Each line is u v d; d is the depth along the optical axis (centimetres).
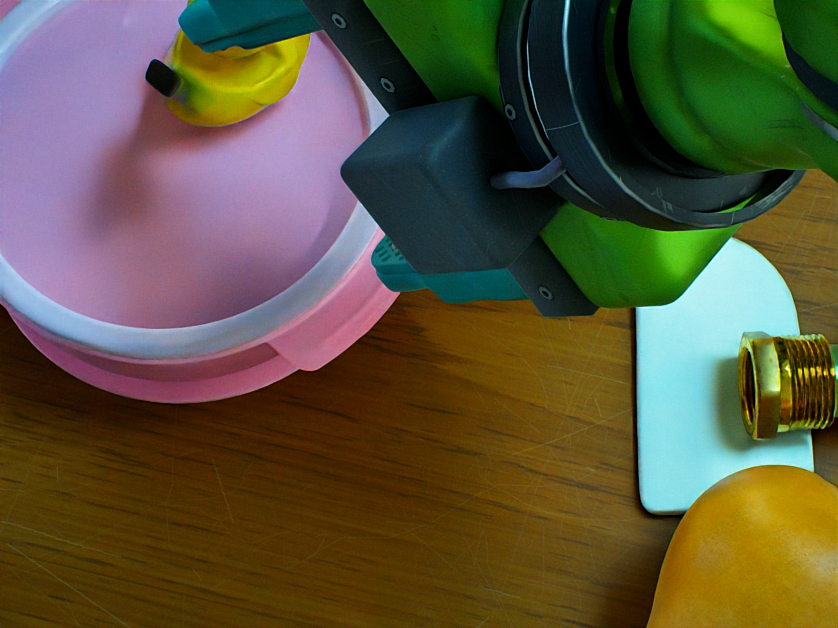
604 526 61.5
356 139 61.6
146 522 61.7
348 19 45.5
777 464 61.4
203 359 59.0
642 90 40.5
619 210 42.2
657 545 61.3
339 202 60.8
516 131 43.0
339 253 59.5
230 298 59.8
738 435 61.5
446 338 63.7
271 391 63.2
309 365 59.5
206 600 60.9
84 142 61.6
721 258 63.9
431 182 43.5
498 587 60.9
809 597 53.3
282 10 49.1
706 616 54.4
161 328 59.5
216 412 63.0
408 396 63.1
